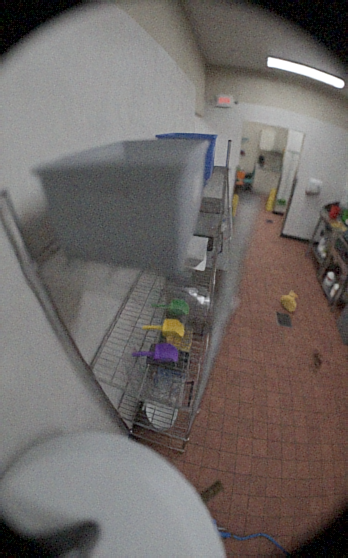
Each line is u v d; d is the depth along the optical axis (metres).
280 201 4.839
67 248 0.365
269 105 2.677
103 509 0.239
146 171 0.238
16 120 0.284
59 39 0.283
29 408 0.443
